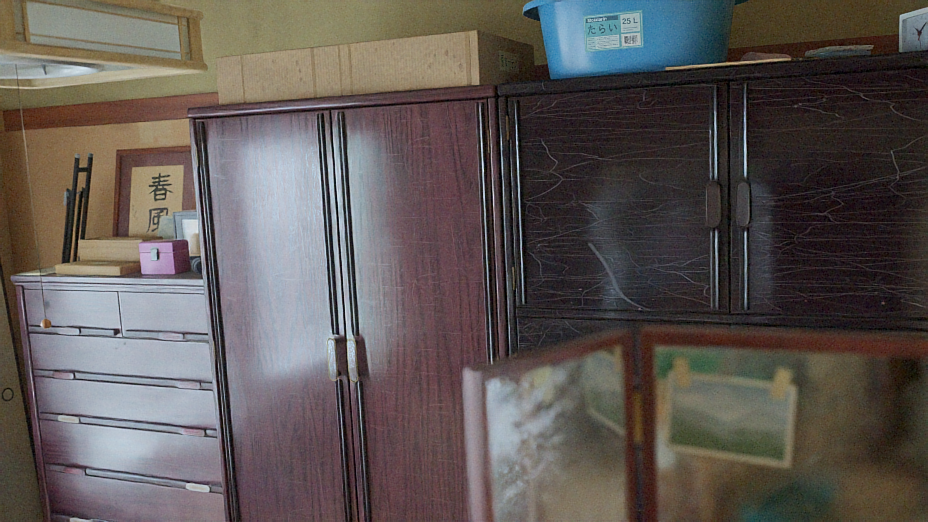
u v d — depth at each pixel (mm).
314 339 2273
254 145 2258
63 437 2906
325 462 2317
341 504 2317
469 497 2163
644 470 766
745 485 736
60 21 1364
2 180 3438
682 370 742
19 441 3346
